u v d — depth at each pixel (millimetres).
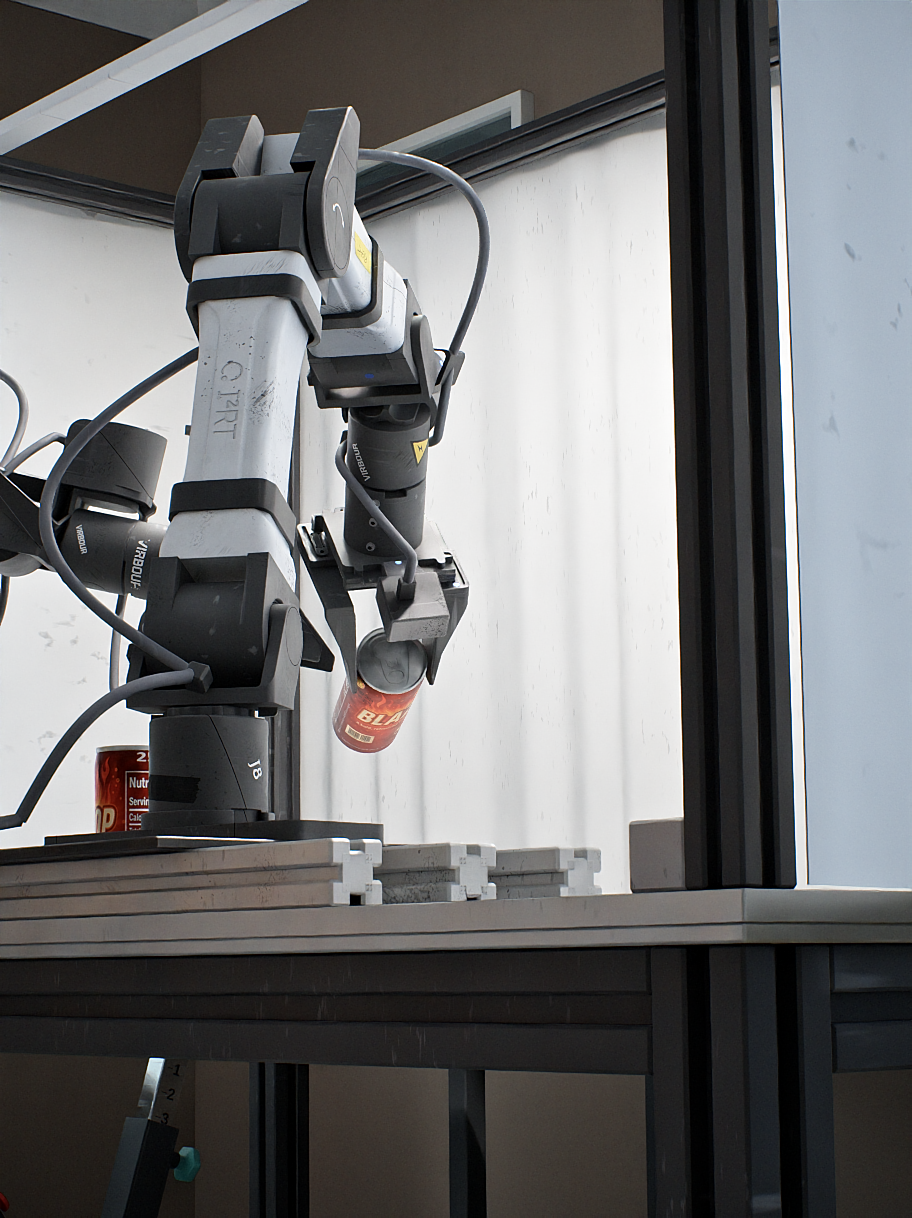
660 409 2401
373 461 1691
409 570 1653
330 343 1617
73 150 3672
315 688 2777
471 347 2632
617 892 2381
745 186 922
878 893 912
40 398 2649
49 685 2613
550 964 952
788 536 2262
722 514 890
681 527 906
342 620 1726
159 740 1268
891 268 935
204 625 1287
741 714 876
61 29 3684
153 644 1282
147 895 1172
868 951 921
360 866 1077
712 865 884
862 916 905
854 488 896
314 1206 3368
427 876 1129
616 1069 919
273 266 1382
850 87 927
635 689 2368
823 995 902
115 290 2718
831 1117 896
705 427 910
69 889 1235
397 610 1671
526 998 976
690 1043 895
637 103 2388
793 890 881
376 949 1019
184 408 2754
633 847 911
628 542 2396
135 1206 2875
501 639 2547
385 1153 3263
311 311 1396
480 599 2587
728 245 903
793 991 896
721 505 891
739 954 878
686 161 923
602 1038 926
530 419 2527
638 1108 2915
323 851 1071
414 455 1694
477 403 2618
